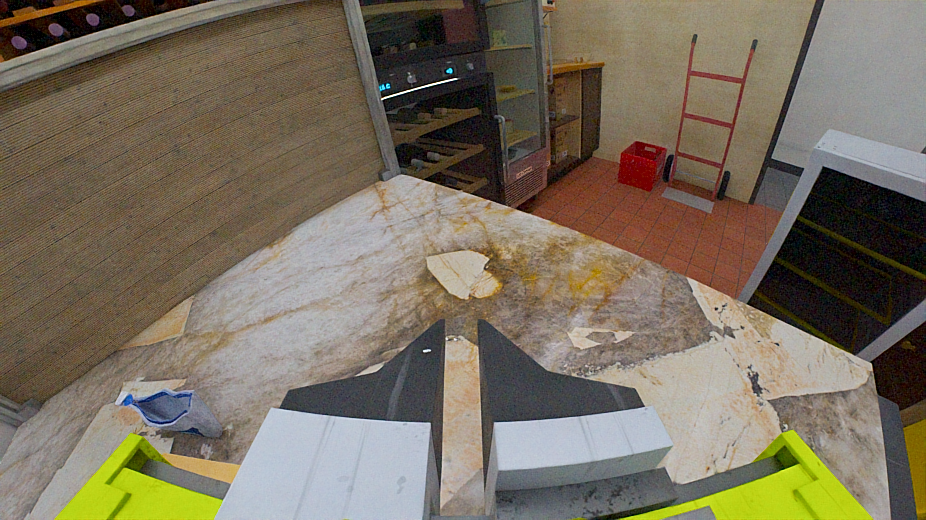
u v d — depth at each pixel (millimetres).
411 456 51
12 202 263
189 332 474
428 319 425
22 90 228
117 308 448
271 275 573
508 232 556
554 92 1912
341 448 51
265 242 679
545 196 2147
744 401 248
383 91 864
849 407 199
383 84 852
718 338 315
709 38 1374
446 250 541
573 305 404
